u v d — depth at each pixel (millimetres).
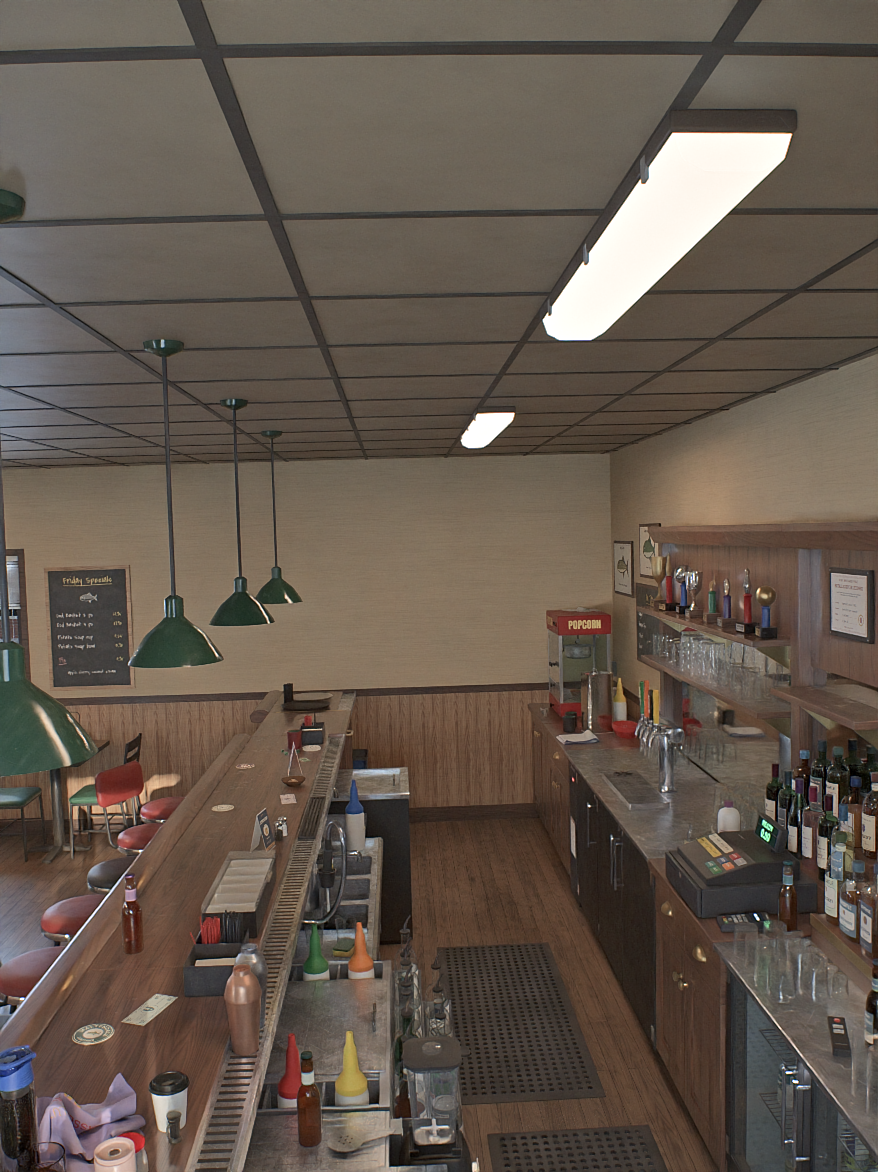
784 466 4169
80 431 5020
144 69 1169
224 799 4504
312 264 2059
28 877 6585
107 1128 1936
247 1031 2281
